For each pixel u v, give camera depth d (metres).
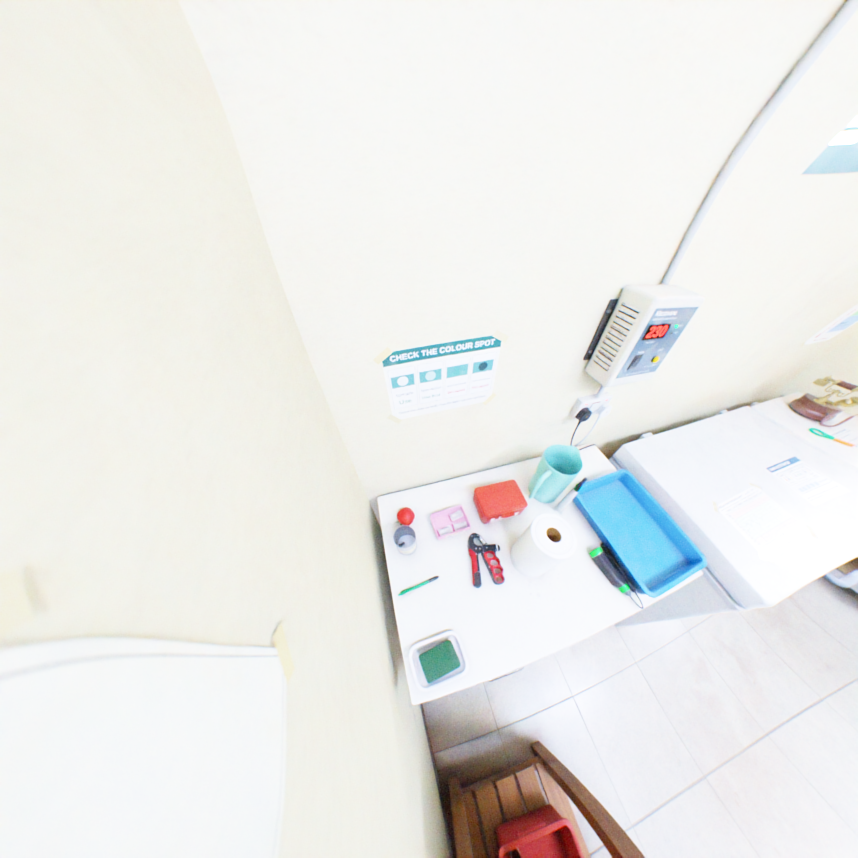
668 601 0.854
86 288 0.085
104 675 0.068
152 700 0.078
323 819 0.155
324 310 0.429
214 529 0.147
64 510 0.069
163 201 0.132
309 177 0.291
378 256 0.390
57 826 0.058
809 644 1.043
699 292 0.613
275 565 0.209
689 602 0.771
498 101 0.274
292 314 0.415
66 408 0.074
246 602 0.158
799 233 0.539
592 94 0.284
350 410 0.612
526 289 0.498
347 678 0.295
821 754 0.836
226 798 0.095
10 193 0.070
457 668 0.541
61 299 0.076
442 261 0.421
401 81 0.242
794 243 0.559
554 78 0.266
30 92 0.082
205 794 0.087
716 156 0.370
